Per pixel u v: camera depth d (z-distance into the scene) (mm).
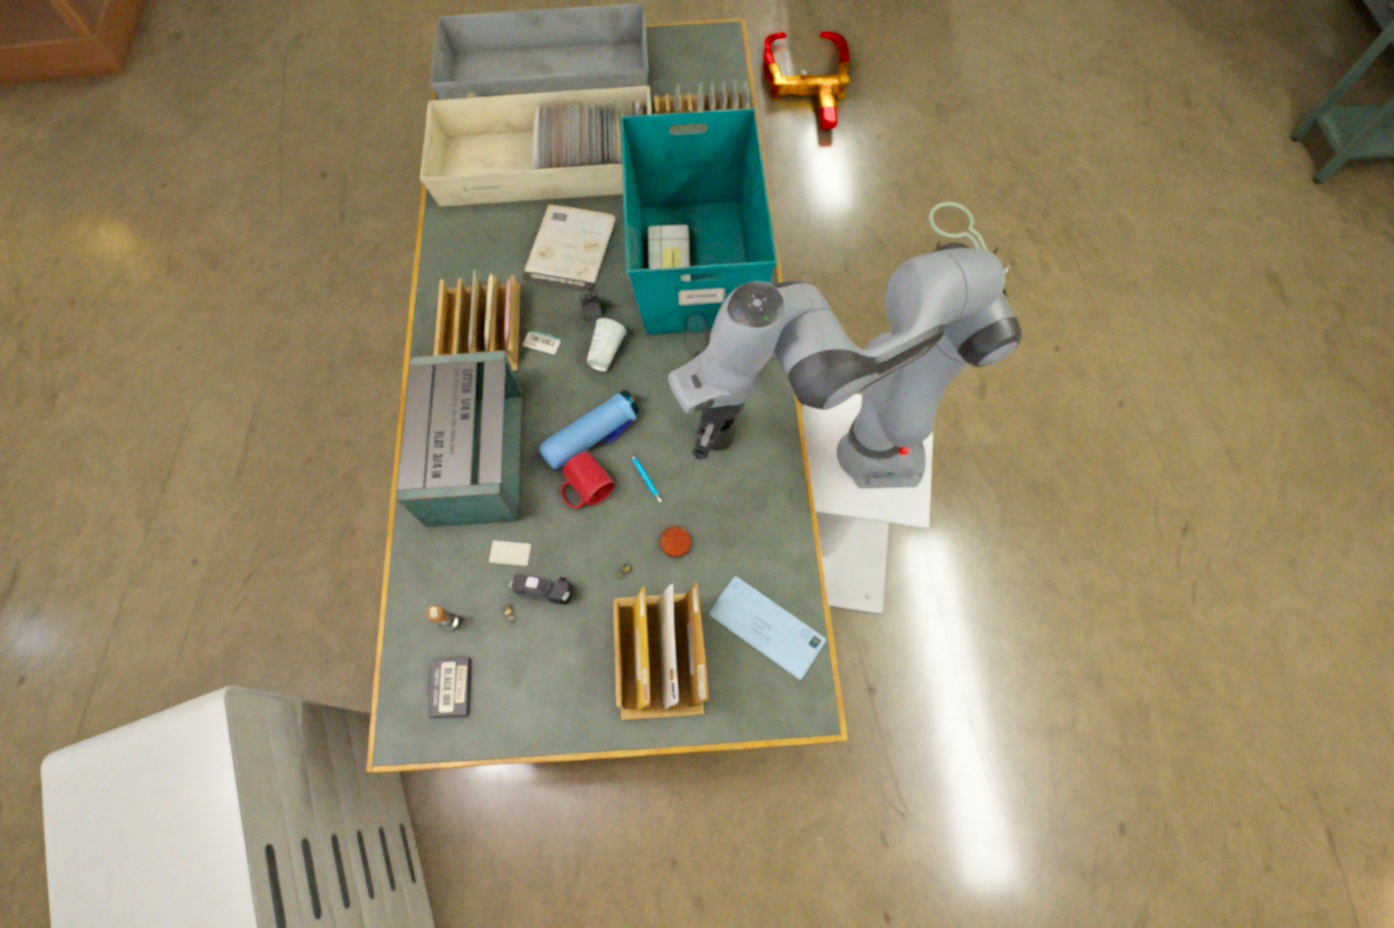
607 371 1833
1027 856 2102
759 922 2049
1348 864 2074
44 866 2127
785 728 1497
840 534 2225
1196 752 2202
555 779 2205
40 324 2888
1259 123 3199
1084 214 3013
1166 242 2951
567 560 1644
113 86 3414
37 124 3328
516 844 2137
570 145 1991
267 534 2526
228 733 1436
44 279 2975
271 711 1621
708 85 2220
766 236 1676
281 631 2393
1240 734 2220
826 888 2080
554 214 2024
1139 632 2346
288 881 1449
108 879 1336
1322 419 2631
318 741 1782
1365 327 2780
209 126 3297
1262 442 2599
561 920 2059
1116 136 3180
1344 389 2677
